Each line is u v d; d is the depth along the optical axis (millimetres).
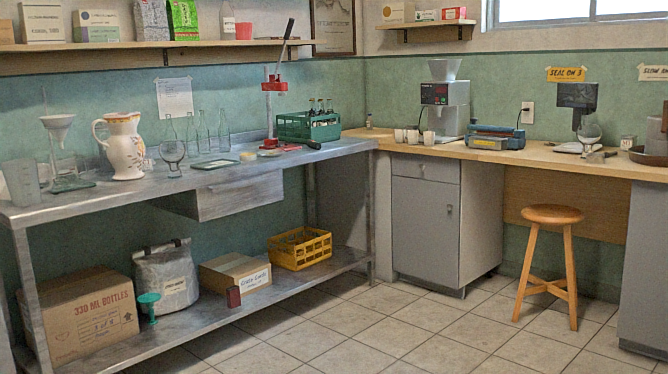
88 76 2409
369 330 2695
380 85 3668
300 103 3357
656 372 2214
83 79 2395
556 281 2764
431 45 3325
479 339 2561
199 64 2793
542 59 2860
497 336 2580
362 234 3342
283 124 3123
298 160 2594
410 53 3446
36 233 2340
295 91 3314
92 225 2519
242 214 3154
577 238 2921
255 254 3267
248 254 3228
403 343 2558
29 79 2232
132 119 2179
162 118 2698
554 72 2828
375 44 3628
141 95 2605
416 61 3426
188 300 2536
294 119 2966
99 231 2548
